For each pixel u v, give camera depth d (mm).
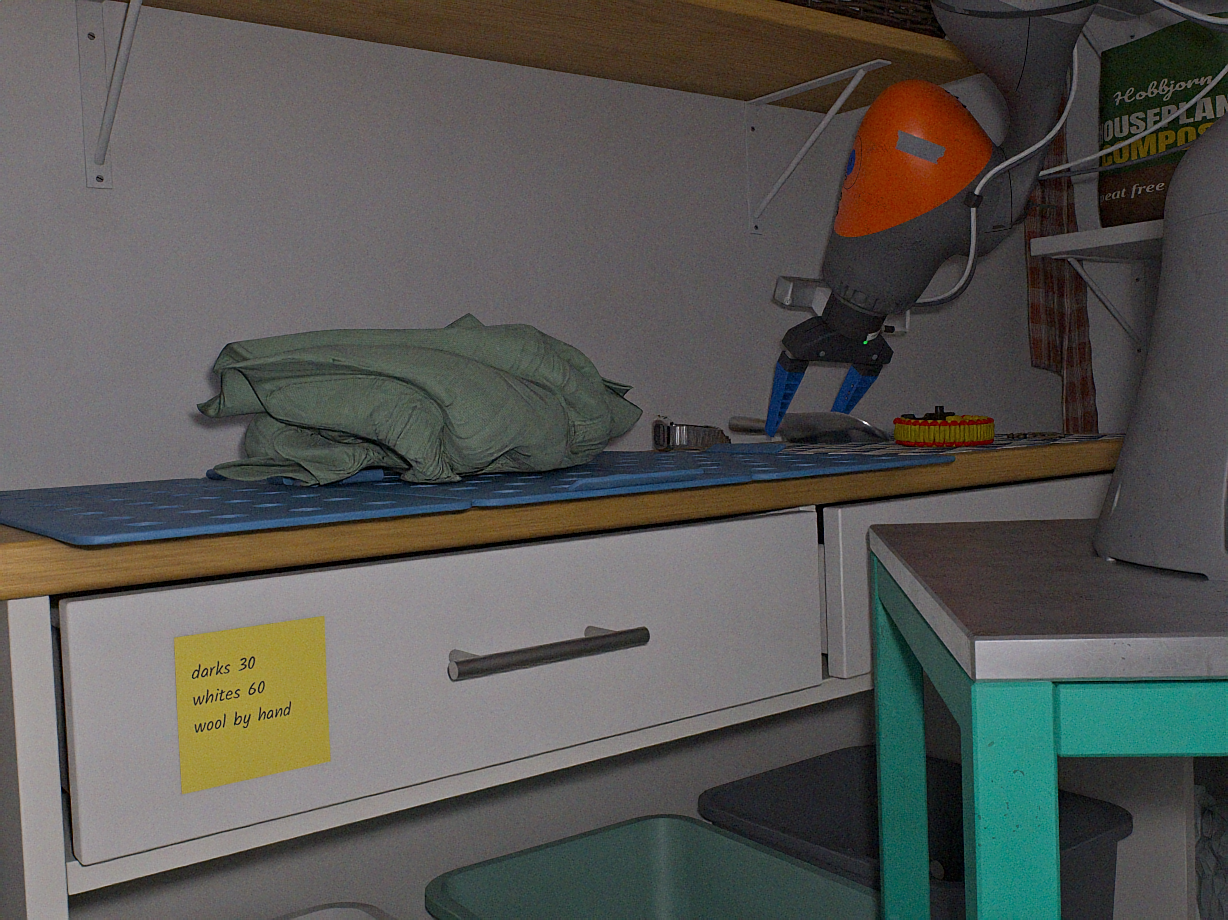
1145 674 407
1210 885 1334
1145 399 579
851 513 865
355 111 1109
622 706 744
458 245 1175
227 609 596
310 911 1035
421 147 1150
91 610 558
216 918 1010
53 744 566
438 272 1162
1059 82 1026
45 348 954
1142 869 1220
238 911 1021
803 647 837
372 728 644
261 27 1055
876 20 1188
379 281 1125
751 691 808
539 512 715
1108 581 517
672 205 1335
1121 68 1535
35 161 948
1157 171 1498
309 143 1083
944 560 600
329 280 1096
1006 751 413
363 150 1114
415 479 768
